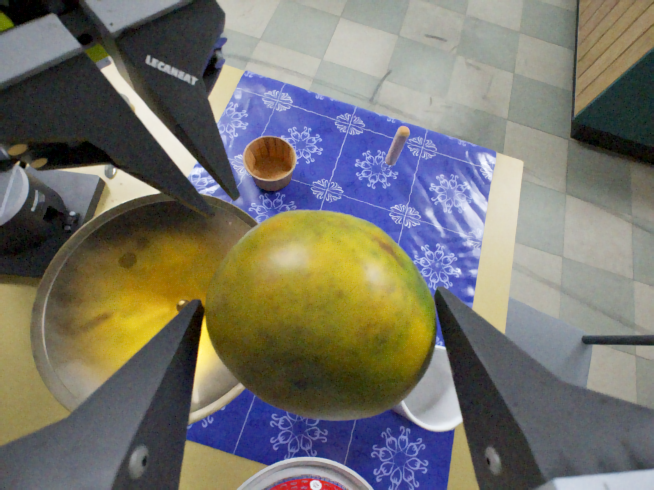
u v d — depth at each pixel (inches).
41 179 17.05
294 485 11.72
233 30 61.14
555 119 62.91
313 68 60.30
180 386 3.65
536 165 58.78
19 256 15.70
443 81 62.86
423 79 62.47
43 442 2.68
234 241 12.26
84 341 10.66
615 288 52.46
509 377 3.21
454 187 20.42
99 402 3.00
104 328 11.09
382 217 19.16
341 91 59.28
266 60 59.68
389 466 15.05
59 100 3.89
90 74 4.01
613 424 2.78
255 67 58.87
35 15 4.32
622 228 56.41
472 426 3.66
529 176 57.80
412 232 19.06
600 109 53.67
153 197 12.00
